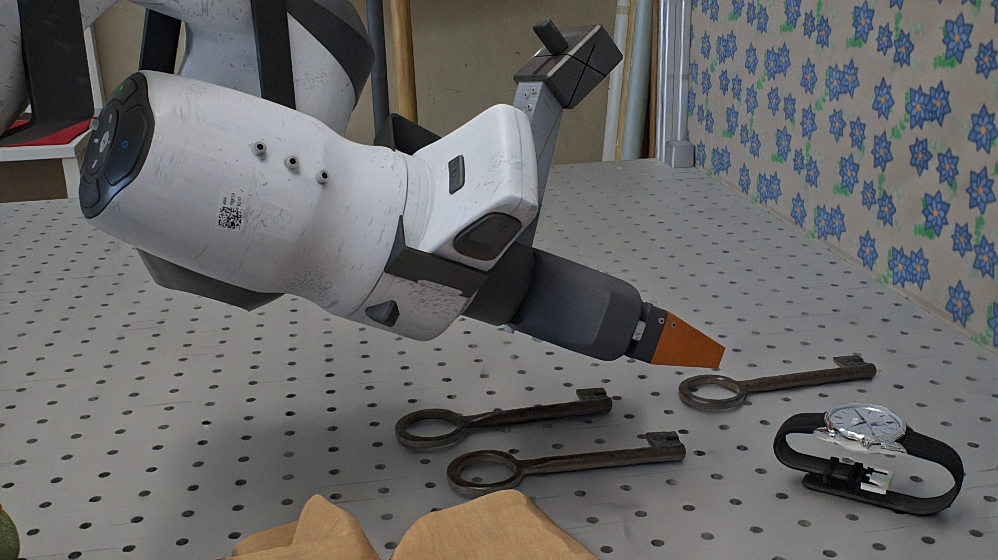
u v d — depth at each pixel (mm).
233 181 425
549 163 520
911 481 521
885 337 697
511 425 591
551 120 516
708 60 1112
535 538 420
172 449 575
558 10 2505
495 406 615
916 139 733
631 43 2402
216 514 510
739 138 1047
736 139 1055
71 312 787
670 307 761
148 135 417
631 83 2354
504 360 678
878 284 796
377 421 600
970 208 678
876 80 779
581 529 489
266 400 631
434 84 2508
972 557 459
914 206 743
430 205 469
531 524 429
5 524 457
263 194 431
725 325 725
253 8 481
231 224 430
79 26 371
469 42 2490
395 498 519
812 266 840
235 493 528
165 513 512
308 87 522
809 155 898
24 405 634
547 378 650
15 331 752
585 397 609
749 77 1010
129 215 424
